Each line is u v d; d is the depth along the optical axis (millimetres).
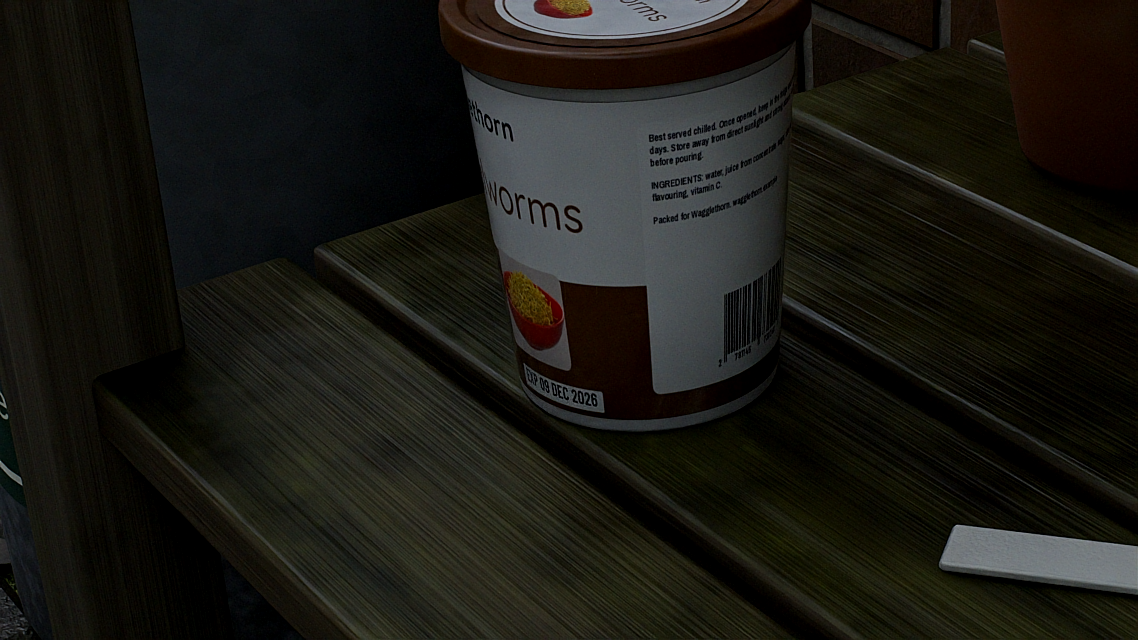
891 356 657
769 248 620
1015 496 587
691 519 590
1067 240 717
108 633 713
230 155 861
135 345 683
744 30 575
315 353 683
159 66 846
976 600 548
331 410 652
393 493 610
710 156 589
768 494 596
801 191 761
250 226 874
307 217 876
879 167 787
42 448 692
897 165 779
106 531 700
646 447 622
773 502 593
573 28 589
